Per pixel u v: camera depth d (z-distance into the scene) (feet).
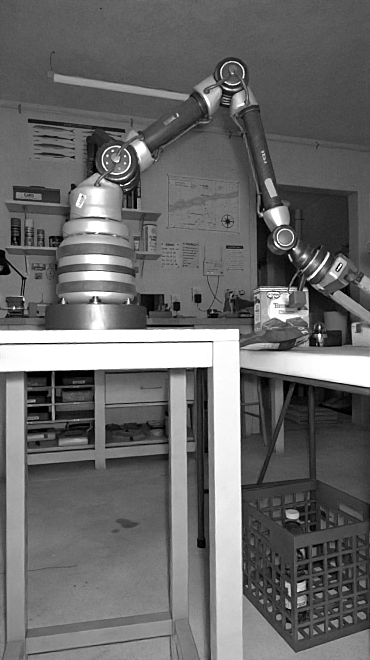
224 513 1.893
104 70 8.962
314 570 4.623
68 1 7.129
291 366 2.641
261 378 15.238
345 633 3.622
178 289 11.028
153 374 8.717
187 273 11.101
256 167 2.567
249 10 7.367
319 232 17.533
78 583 4.455
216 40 8.098
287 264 20.095
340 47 8.330
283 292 4.178
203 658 3.389
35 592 4.304
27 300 10.054
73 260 2.329
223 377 1.906
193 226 11.164
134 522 5.930
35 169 10.166
